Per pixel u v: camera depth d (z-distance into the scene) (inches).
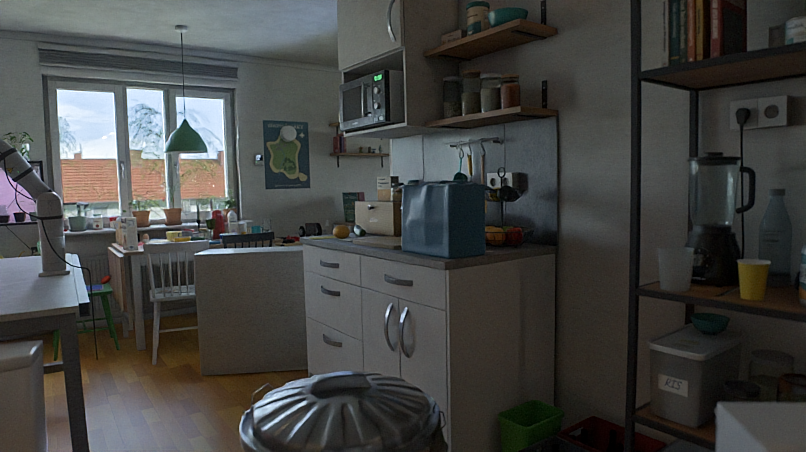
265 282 126.76
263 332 127.25
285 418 45.95
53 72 161.91
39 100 160.16
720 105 62.76
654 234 71.06
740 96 60.80
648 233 71.77
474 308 74.10
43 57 159.99
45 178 162.47
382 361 86.29
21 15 141.05
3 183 155.82
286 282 127.48
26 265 94.28
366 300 89.16
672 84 60.32
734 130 61.66
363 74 114.26
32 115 159.30
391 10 94.23
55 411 105.70
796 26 46.25
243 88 198.87
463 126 96.18
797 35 46.25
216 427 98.72
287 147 210.87
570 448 71.10
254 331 126.93
